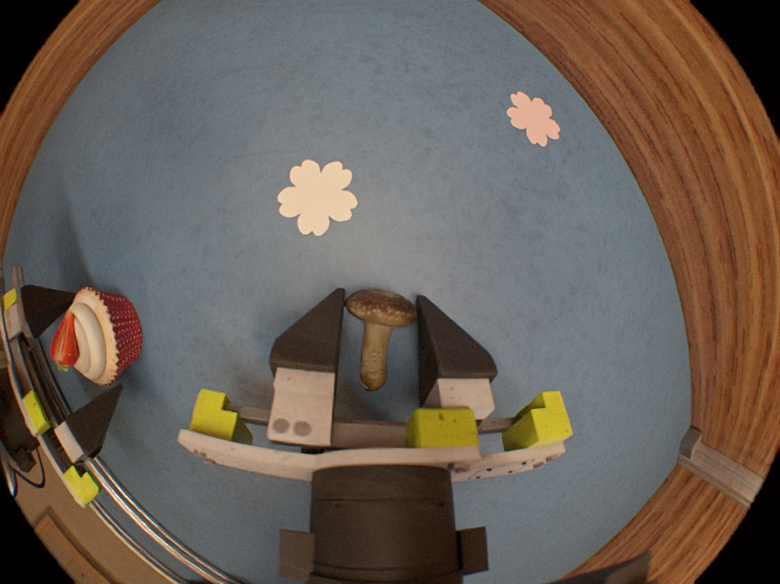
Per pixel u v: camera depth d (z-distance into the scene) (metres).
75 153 0.136
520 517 0.197
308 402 0.103
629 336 0.190
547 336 0.182
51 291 0.098
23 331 0.065
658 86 0.089
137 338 0.154
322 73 0.157
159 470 0.168
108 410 0.111
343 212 0.165
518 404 0.184
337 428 0.101
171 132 0.150
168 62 0.141
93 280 0.152
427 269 0.172
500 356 0.180
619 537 0.219
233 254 0.162
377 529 0.066
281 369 0.107
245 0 0.140
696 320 0.178
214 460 0.098
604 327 0.186
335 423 0.102
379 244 0.169
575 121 0.172
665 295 0.192
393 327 0.157
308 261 0.166
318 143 0.161
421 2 0.155
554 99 0.170
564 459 0.194
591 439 0.195
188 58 0.143
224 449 0.085
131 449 0.164
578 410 0.190
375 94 0.161
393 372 0.175
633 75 0.104
